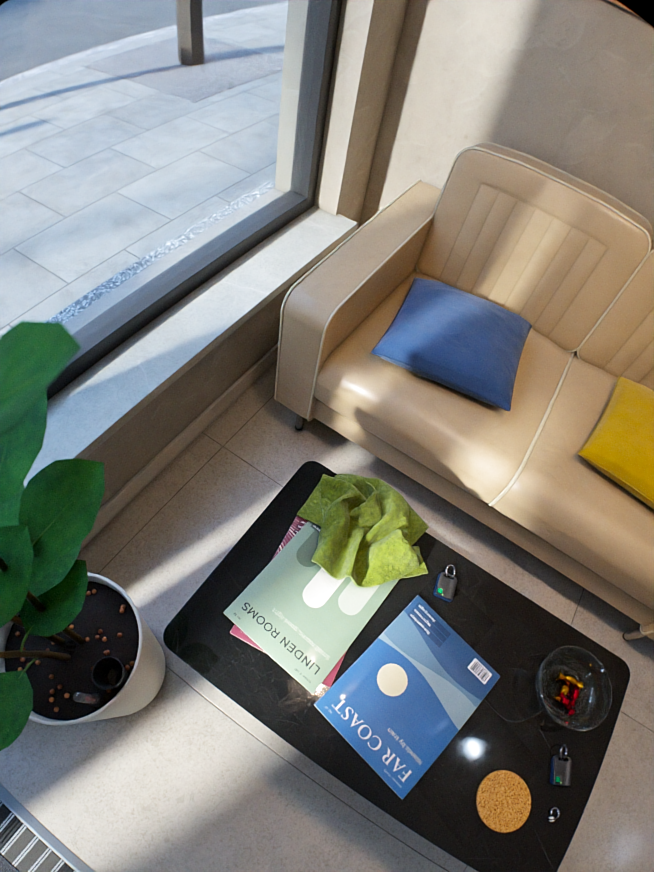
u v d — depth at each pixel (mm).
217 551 1333
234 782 1041
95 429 981
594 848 1016
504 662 846
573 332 1280
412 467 1289
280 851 974
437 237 1333
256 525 933
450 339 1121
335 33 1074
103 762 1026
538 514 1082
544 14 942
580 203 1089
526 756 762
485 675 826
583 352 1300
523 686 826
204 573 1296
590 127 1076
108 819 963
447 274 1392
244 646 813
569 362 1314
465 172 1184
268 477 1476
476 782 734
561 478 1074
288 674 797
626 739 1171
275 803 1027
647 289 1105
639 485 1014
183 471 1453
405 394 1149
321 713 770
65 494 517
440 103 1247
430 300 1194
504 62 1080
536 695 819
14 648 797
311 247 1393
